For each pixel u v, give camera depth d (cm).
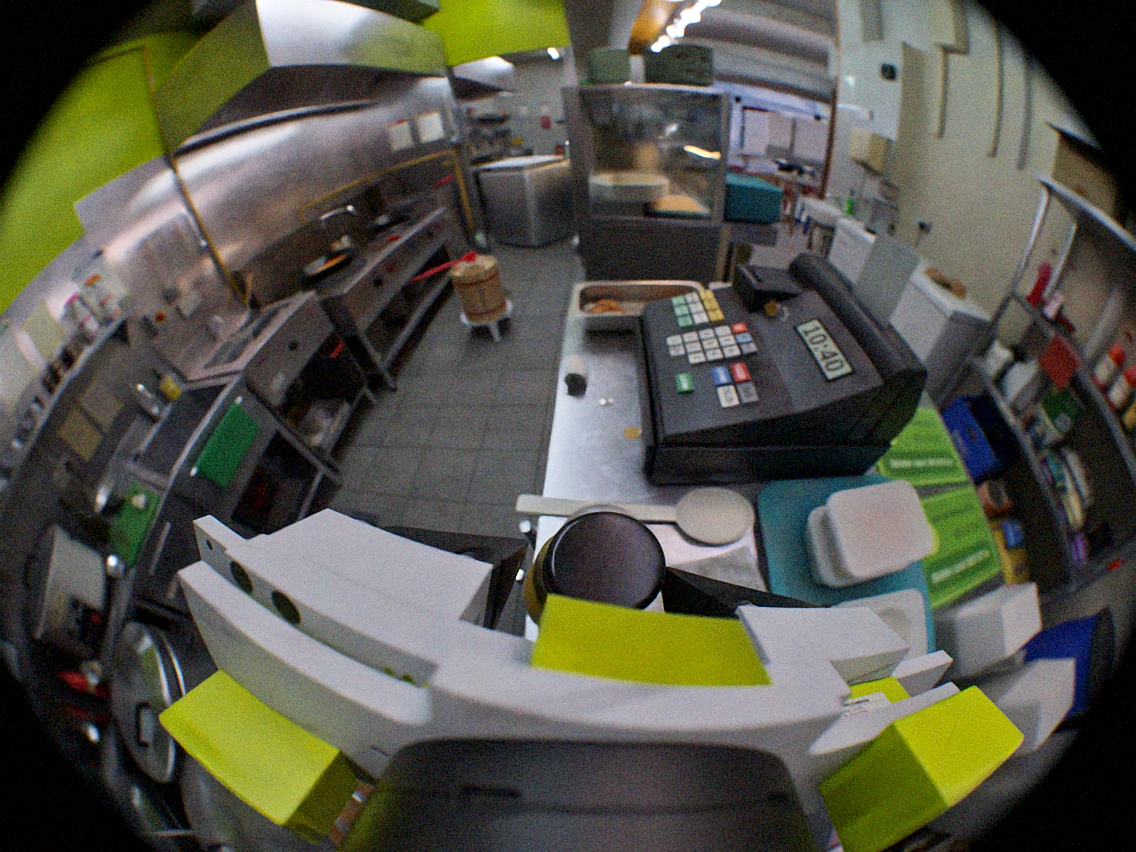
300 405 178.4
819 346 39.5
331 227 187.3
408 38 101.1
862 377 33.2
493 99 466.1
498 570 7.8
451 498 150.0
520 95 470.2
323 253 186.2
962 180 67.5
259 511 129.0
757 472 47.4
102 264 43.5
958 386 118.2
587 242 149.6
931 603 29.0
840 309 39.4
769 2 114.1
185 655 33.4
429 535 8.5
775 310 47.2
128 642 22.6
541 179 274.2
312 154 154.0
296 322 126.4
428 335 240.3
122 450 68.7
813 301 44.0
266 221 139.0
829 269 44.7
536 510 51.1
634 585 10.2
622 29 148.6
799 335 42.6
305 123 133.4
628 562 10.6
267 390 113.3
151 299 77.9
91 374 50.6
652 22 98.8
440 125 201.5
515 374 199.6
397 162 227.7
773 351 44.3
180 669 28.4
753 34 238.8
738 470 47.2
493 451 165.0
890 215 119.6
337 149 175.7
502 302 212.7
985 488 74.6
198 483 75.4
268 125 105.3
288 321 121.4
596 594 9.9
